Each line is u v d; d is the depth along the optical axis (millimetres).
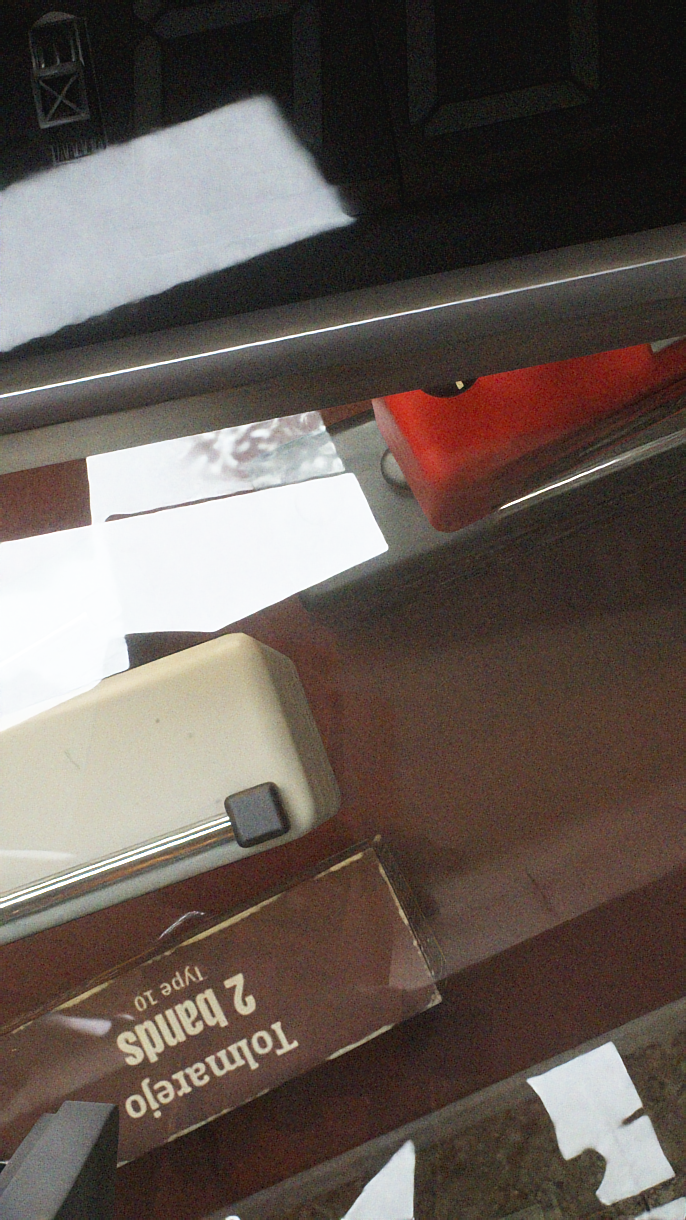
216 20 186
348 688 699
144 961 589
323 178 183
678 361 376
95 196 195
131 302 194
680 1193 1122
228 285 193
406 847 693
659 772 689
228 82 185
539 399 376
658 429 579
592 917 686
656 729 690
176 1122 582
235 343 177
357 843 685
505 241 192
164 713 366
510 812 691
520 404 376
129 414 180
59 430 181
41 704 371
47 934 700
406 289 177
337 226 193
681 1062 1128
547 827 690
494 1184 1130
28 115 197
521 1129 1132
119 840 364
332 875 585
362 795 696
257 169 183
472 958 688
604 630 694
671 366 376
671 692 691
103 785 365
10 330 194
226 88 185
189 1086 583
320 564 583
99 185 195
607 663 693
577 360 376
